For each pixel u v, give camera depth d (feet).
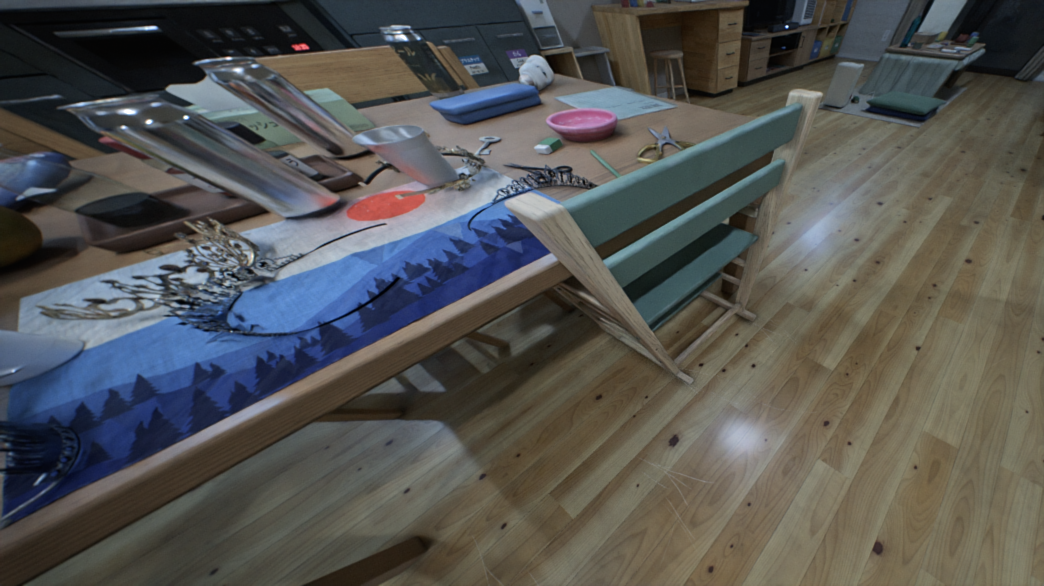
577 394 2.693
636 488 2.212
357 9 3.430
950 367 2.912
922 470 2.308
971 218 4.673
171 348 0.652
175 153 0.732
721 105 8.420
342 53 1.725
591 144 1.428
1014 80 10.673
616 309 0.950
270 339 0.668
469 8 4.055
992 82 10.450
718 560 1.947
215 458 0.552
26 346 0.588
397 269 0.827
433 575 1.887
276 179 0.869
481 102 1.564
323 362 0.632
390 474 2.258
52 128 2.503
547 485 2.219
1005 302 3.490
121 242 0.841
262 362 0.631
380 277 0.799
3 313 0.715
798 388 2.751
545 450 2.380
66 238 0.910
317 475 2.249
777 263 3.917
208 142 0.755
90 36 2.381
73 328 0.685
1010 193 5.213
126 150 0.845
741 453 2.378
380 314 0.720
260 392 0.587
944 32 8.756
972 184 5.422
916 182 5.454
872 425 2.534
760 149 1.014
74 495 0.474
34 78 2.339
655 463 2.324
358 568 1.636
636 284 1.545
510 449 2.382
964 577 1.902
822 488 2.222
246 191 0.848
